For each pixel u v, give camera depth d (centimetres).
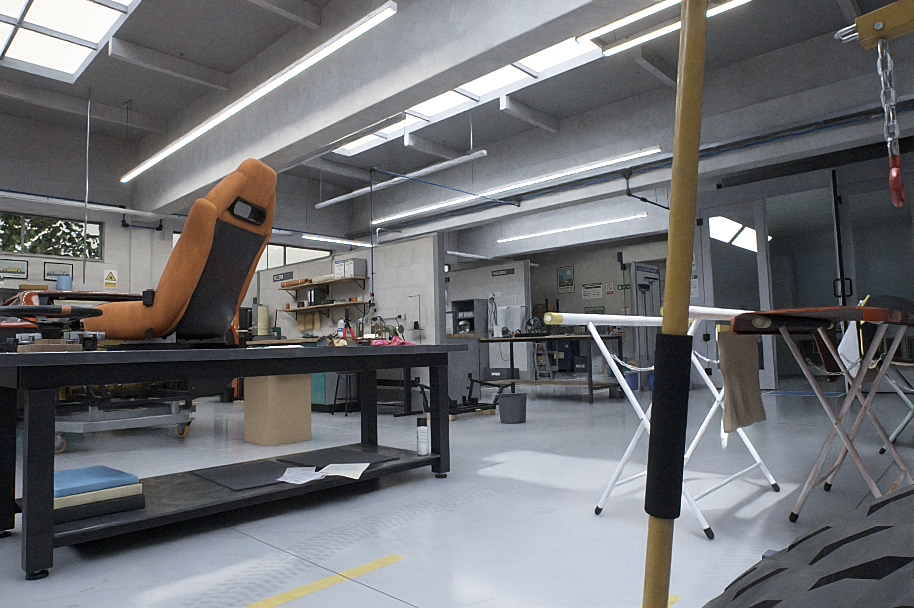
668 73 764.8
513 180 1006.1
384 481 332.9
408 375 658.6
